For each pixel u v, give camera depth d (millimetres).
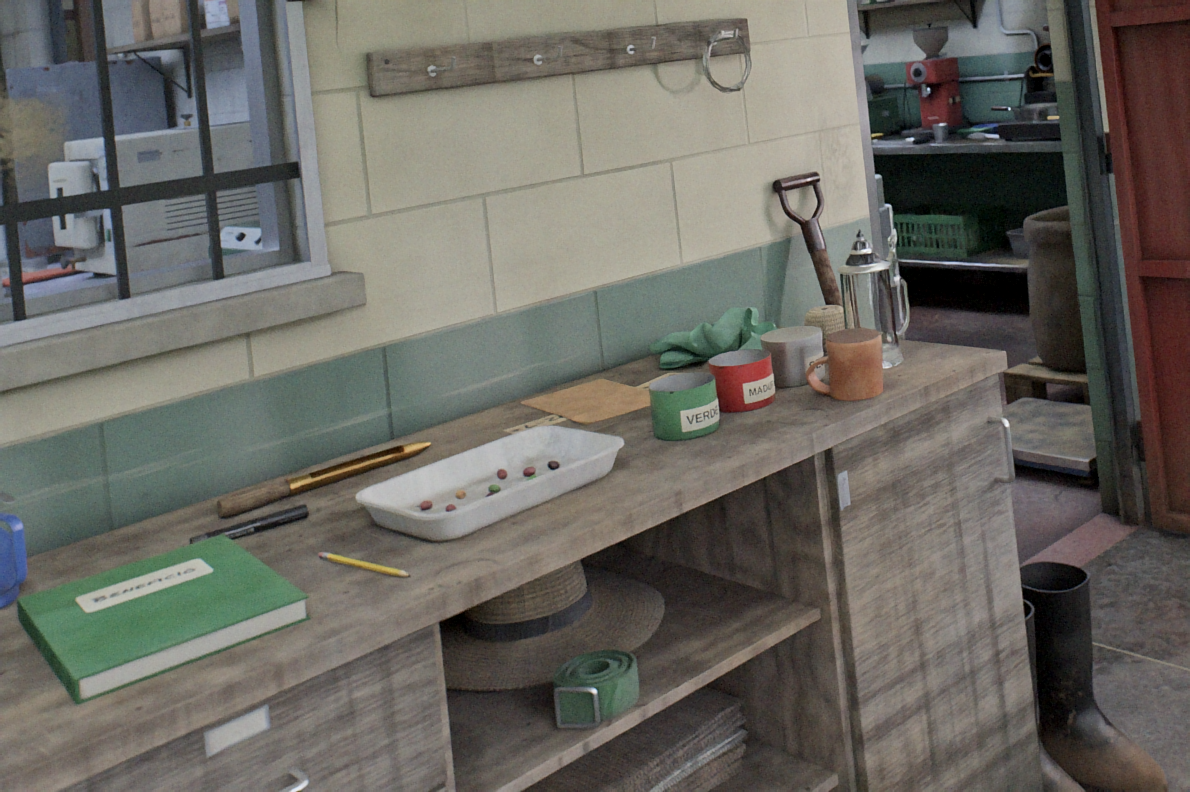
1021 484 3964
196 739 1247
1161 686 2720
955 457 2084
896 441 1988
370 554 1552
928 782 1971
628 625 1891
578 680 1663
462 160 2187
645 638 1850
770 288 2661
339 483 1840
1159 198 3472
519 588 1852
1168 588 3165
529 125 2287
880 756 1903
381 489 1683
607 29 2426
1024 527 3631
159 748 1224
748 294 2617
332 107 2034
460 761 1580
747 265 2622
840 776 1892
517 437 1844
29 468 1699
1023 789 2131
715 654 1785
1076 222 3679
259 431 1911
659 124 2494
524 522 1604
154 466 1806
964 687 2049
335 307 1939
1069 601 2395
